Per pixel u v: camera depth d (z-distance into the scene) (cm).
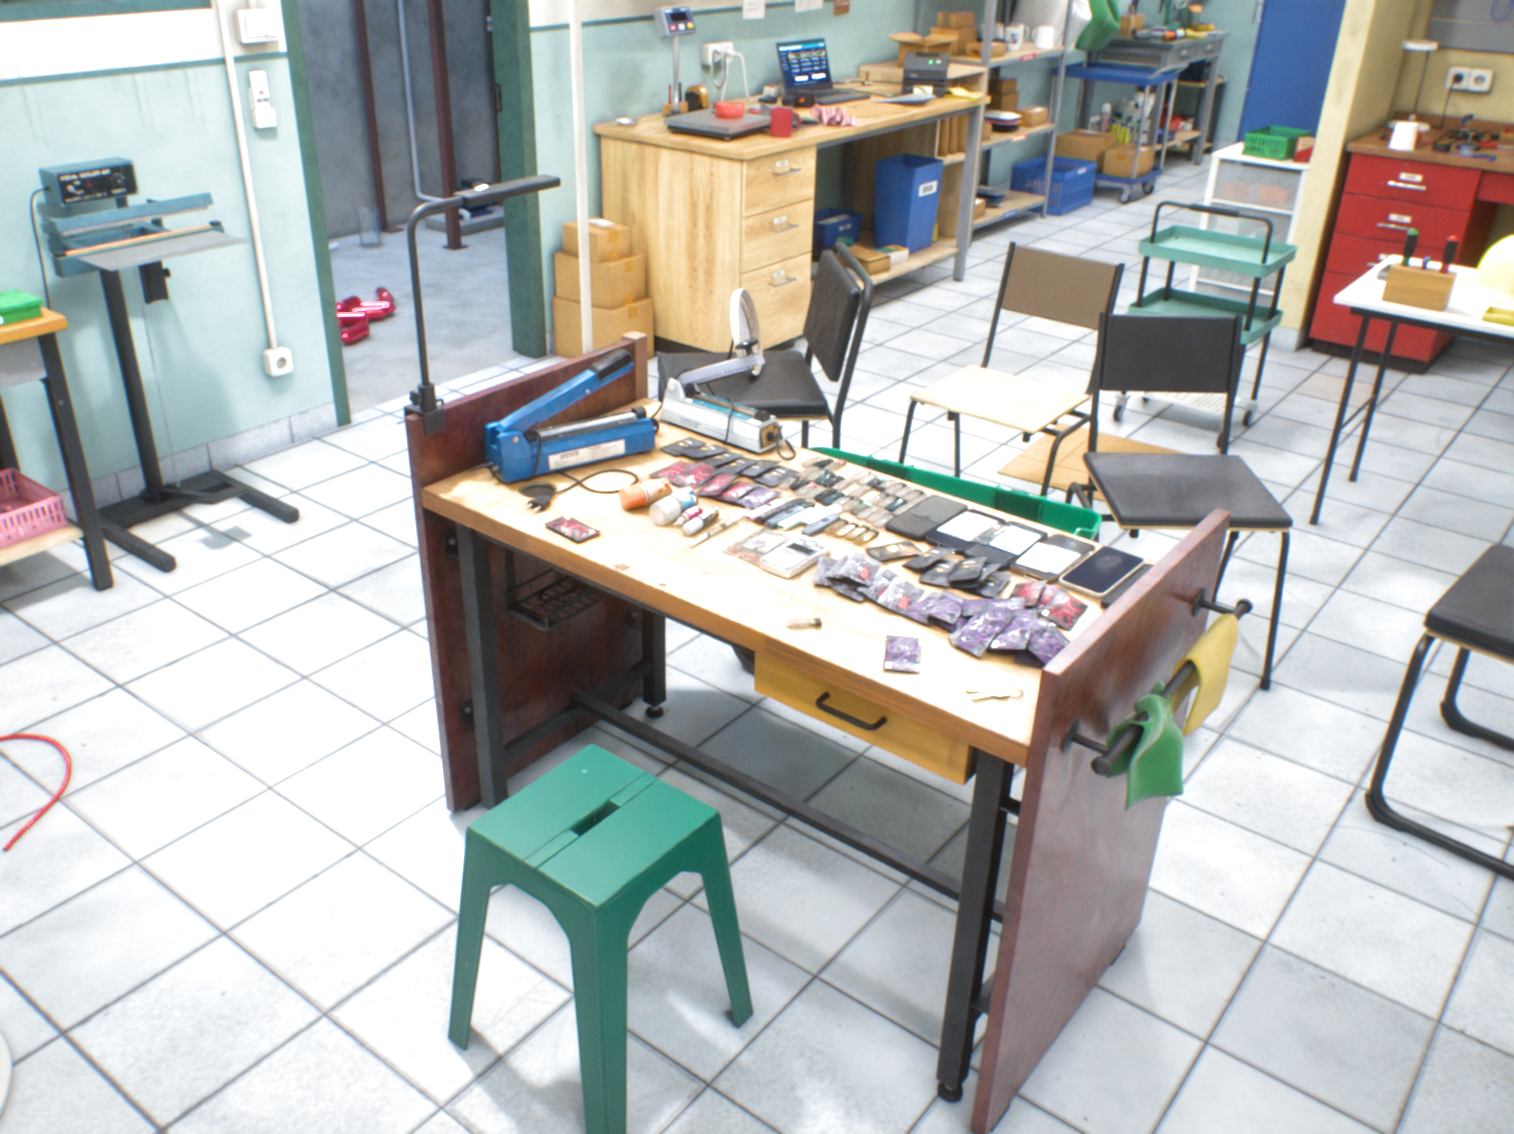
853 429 456.5
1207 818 272.4
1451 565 375.8
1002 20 715.5
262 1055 213.3
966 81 637.3
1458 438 461.7
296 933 237.6
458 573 245.8
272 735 290.7
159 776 277.0
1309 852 263.6
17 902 243.0
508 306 573.0
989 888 187.2
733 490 230.7
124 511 378.5
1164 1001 227.9
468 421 235.8
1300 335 541.4
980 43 650.4
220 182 385.7
